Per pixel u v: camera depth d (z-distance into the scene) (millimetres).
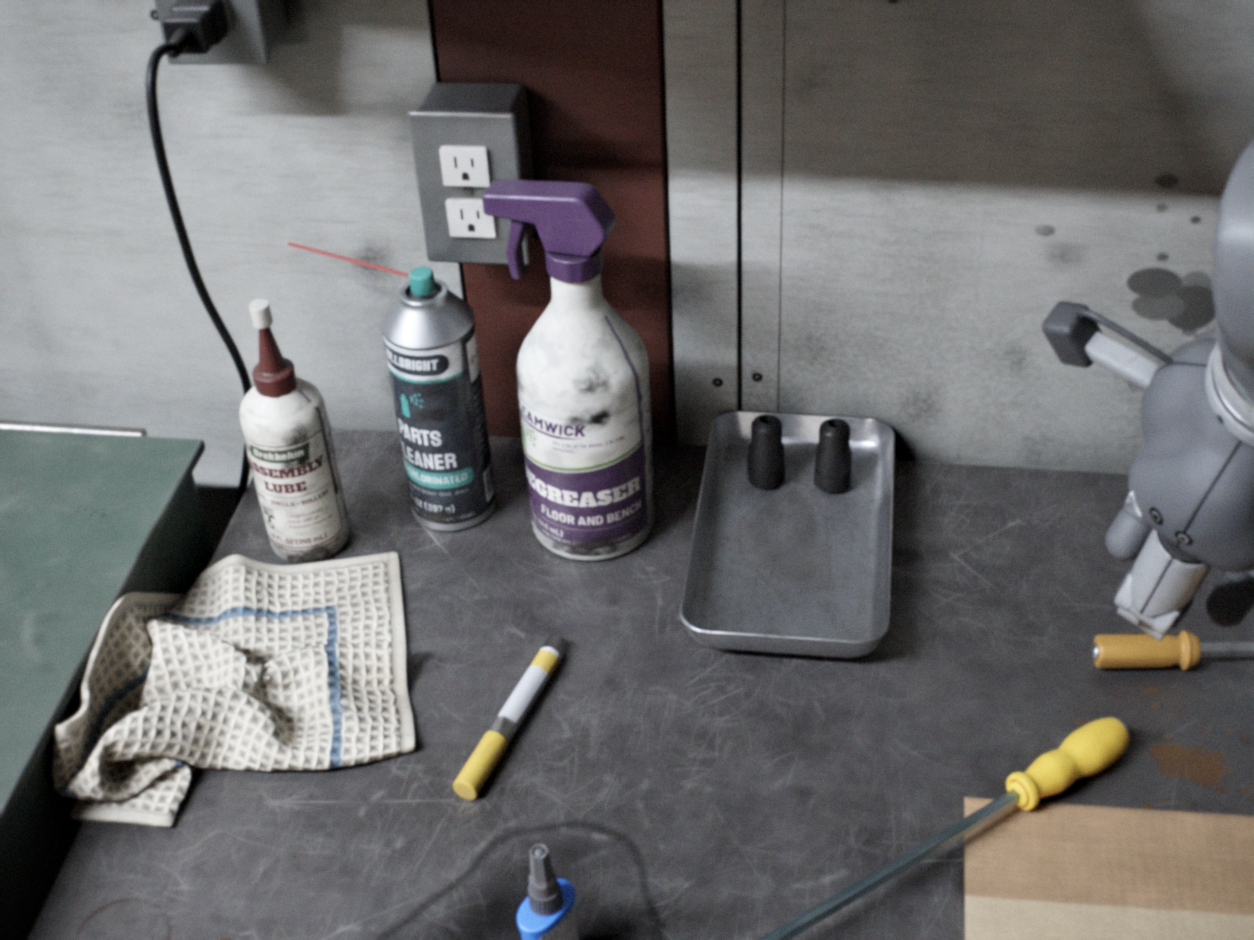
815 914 870
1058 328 683
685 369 1205
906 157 1066
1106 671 1041
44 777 965
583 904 917
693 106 1064
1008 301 1125
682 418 1235
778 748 1004
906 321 1149
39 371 1302
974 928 885
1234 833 926
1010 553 1135
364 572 1143
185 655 1039
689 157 1089
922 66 1022
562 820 966
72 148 1156
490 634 1094
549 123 1088
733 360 1193
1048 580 1111
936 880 919
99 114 1134
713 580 1109
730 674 1055
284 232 1178
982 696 1029
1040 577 1114
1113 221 1072
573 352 1048
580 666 1067
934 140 1054
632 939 897
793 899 914
